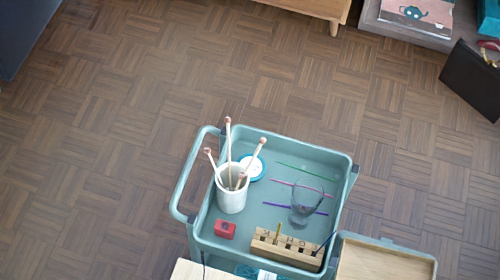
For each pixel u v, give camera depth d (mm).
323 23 2466
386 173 2104
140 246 1931
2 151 2096
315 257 1168
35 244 1918
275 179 1307
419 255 1572
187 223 1169
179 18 2453
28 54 2332
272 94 2267
